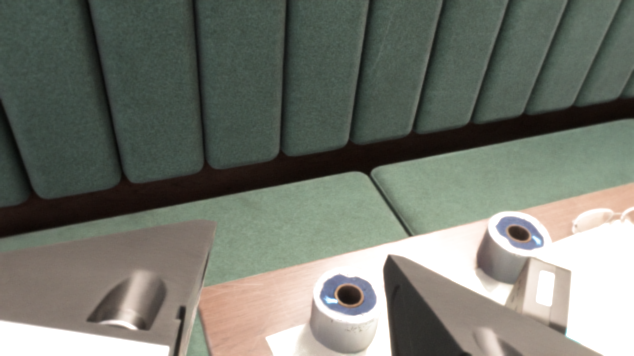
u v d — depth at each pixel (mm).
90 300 71
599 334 577
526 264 535
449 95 1211
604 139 1390
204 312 560
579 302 607
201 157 1080
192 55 929
